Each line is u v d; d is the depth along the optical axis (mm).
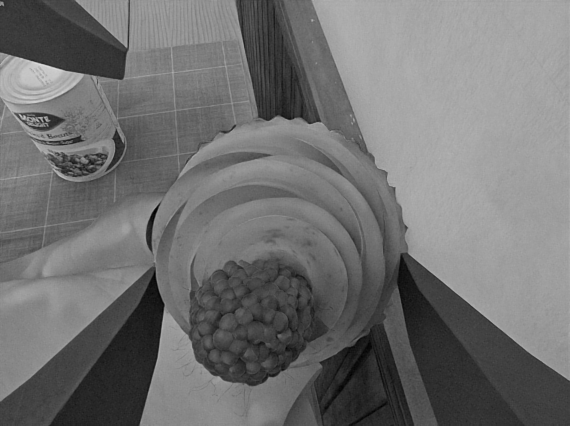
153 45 512
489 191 201
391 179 327
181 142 430
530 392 64
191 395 233
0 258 361
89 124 359
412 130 276
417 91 260
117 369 84
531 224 175
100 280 274
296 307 65
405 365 281
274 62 800
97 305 261
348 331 92
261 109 1243
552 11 146
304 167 87
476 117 203
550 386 65
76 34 101
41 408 67
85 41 103
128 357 88
